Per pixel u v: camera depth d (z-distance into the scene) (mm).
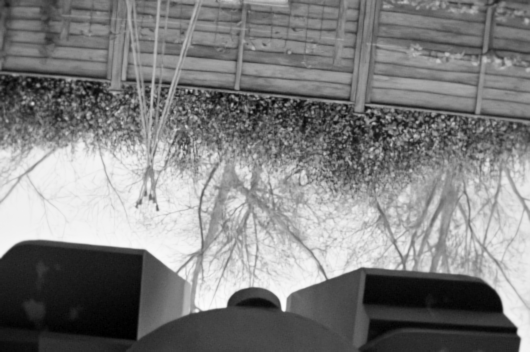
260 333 151
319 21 7620
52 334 177
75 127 8492
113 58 7624
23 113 8585
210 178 14722
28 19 7578
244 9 7574
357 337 193
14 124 8766
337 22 7418
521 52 7698
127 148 9322
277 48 7661
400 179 8636
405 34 7655
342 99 7754
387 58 7691
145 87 8465
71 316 189
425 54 7691
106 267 188
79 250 187
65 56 7642
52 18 7580
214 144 8948
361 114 7735
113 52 7641
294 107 8689
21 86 8423
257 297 167
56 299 189
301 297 243
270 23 7622
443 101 7765
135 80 7695
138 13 7588
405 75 7721
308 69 7693
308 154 9091
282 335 152
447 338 179
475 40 7670
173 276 227
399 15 7620
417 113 8411
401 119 8459
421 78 7728
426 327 182
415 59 7694
